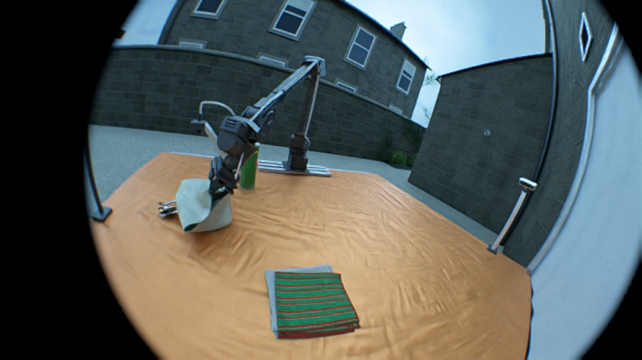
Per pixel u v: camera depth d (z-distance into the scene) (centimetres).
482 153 317.2
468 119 345.3
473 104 334.3
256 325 14.4
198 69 192.2
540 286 29.0
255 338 12.1
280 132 389.0
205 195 27.5
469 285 37.1
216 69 223.0
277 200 53.7
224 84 251.5
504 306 27.2
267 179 65.1
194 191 28.2
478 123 325.7
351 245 45.6
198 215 25.0
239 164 28.9
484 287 36.2
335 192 77.8
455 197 359.5
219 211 28.8
